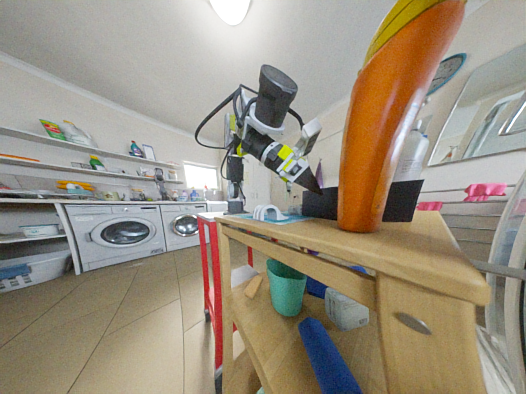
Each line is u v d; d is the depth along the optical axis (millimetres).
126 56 1371
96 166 1729
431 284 77
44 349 794
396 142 124
